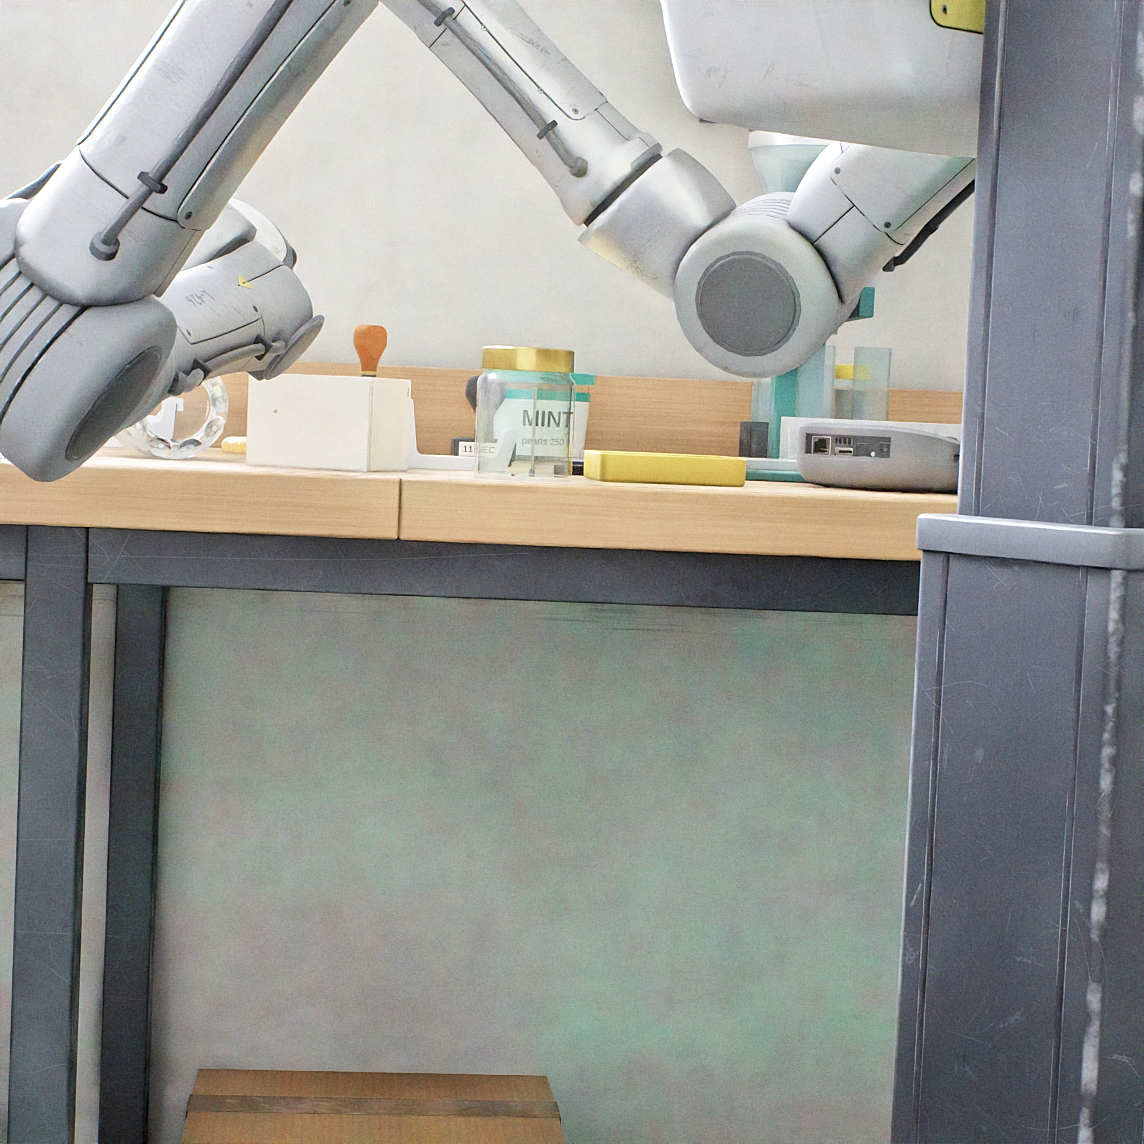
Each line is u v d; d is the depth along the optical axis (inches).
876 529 64.50
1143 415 41.07
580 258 89.55
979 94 44.89
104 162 44.15
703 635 90.76
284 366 58.77
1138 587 40.40
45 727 65.25
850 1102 92.28
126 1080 87.77
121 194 44.14
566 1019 91.31
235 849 90.04
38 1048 65.79
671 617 90.63
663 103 89.41
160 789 89.70
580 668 90.51
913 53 43.73
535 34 63.18
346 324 89.11
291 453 67.19
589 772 90.78
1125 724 40.47
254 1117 80.25
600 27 89.07
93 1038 90.11
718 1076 91.86
